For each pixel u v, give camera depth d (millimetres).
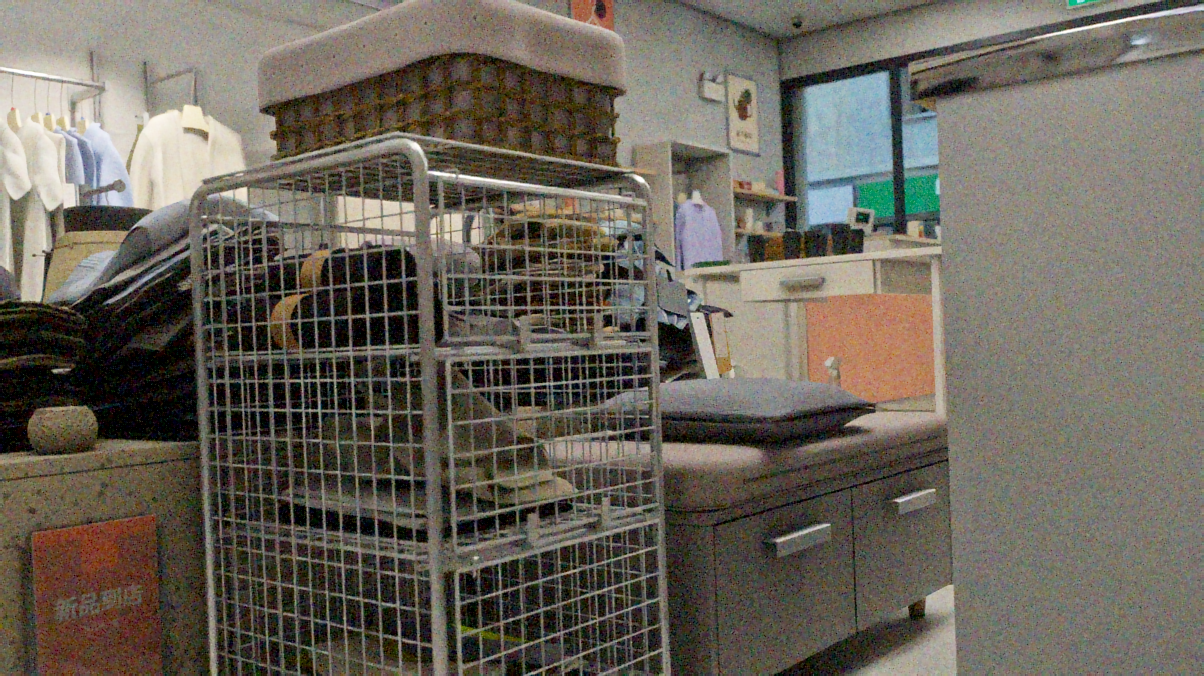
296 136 1413
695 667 1462
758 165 8566
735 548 1498
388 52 1276
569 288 2091
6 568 1219
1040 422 1286
